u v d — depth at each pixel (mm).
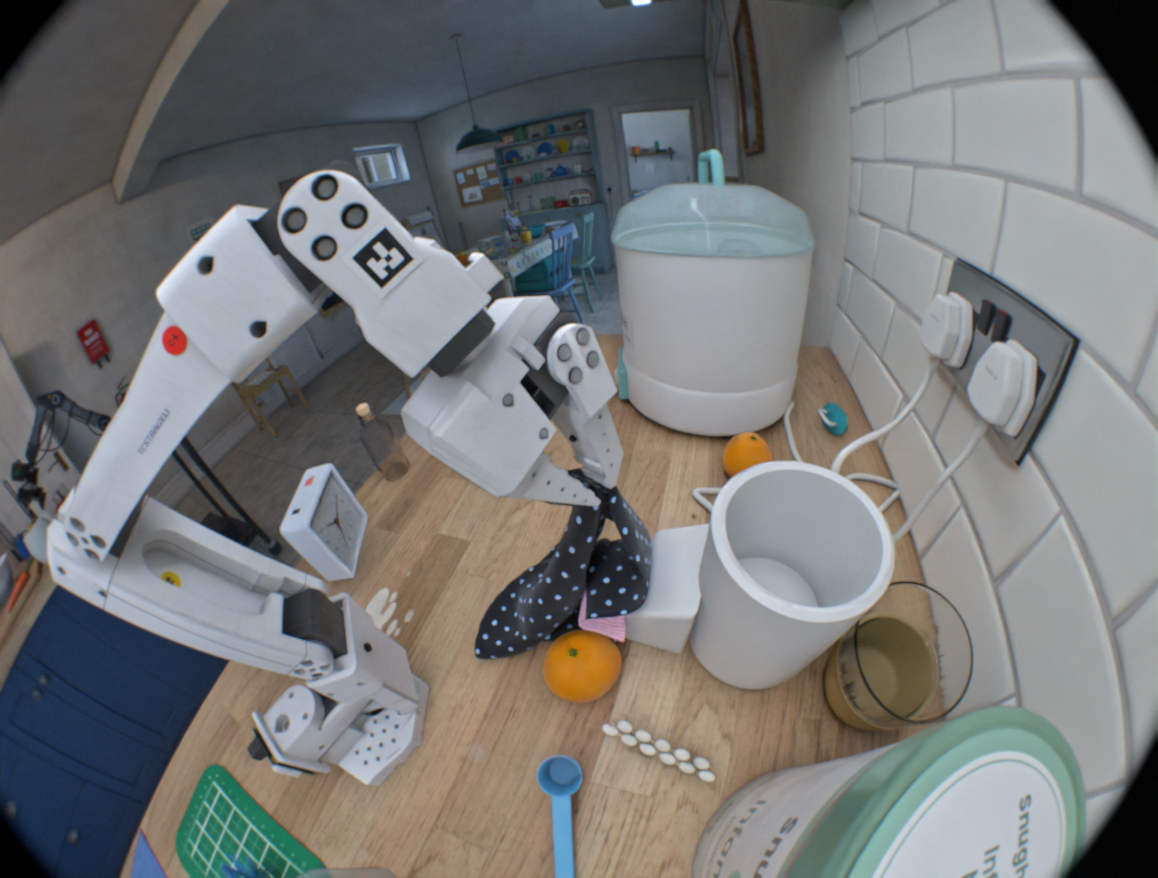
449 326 90
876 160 258
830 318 512
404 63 1930
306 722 155
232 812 136
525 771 186
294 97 1727
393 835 149
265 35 798
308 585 162
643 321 359
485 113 3611
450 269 82
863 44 170
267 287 63
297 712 160
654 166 6134
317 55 1280
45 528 399
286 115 1982
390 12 1114
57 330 979
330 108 2297
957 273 163
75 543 56
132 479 63
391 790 176
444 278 83
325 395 2990
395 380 2888
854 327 409
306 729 153
